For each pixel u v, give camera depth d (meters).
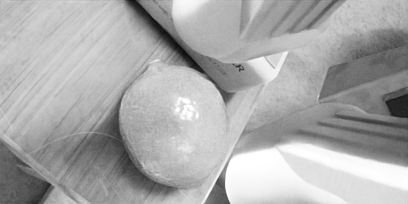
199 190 0.197
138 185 0.174
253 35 0.057
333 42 0.531
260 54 0.063
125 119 0.143
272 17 0.052
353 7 0.458
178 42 0.193
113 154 0.168
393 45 0.467
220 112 0.148
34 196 0.913
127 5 0.187
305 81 0.640
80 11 0.168
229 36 0.057
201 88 0.144
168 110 0.135
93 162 0.161
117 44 0.180
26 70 0.147
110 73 0.175
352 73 0.467
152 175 0.147
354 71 0.467
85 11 0.170
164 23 0.184
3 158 0.874
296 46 0.067
